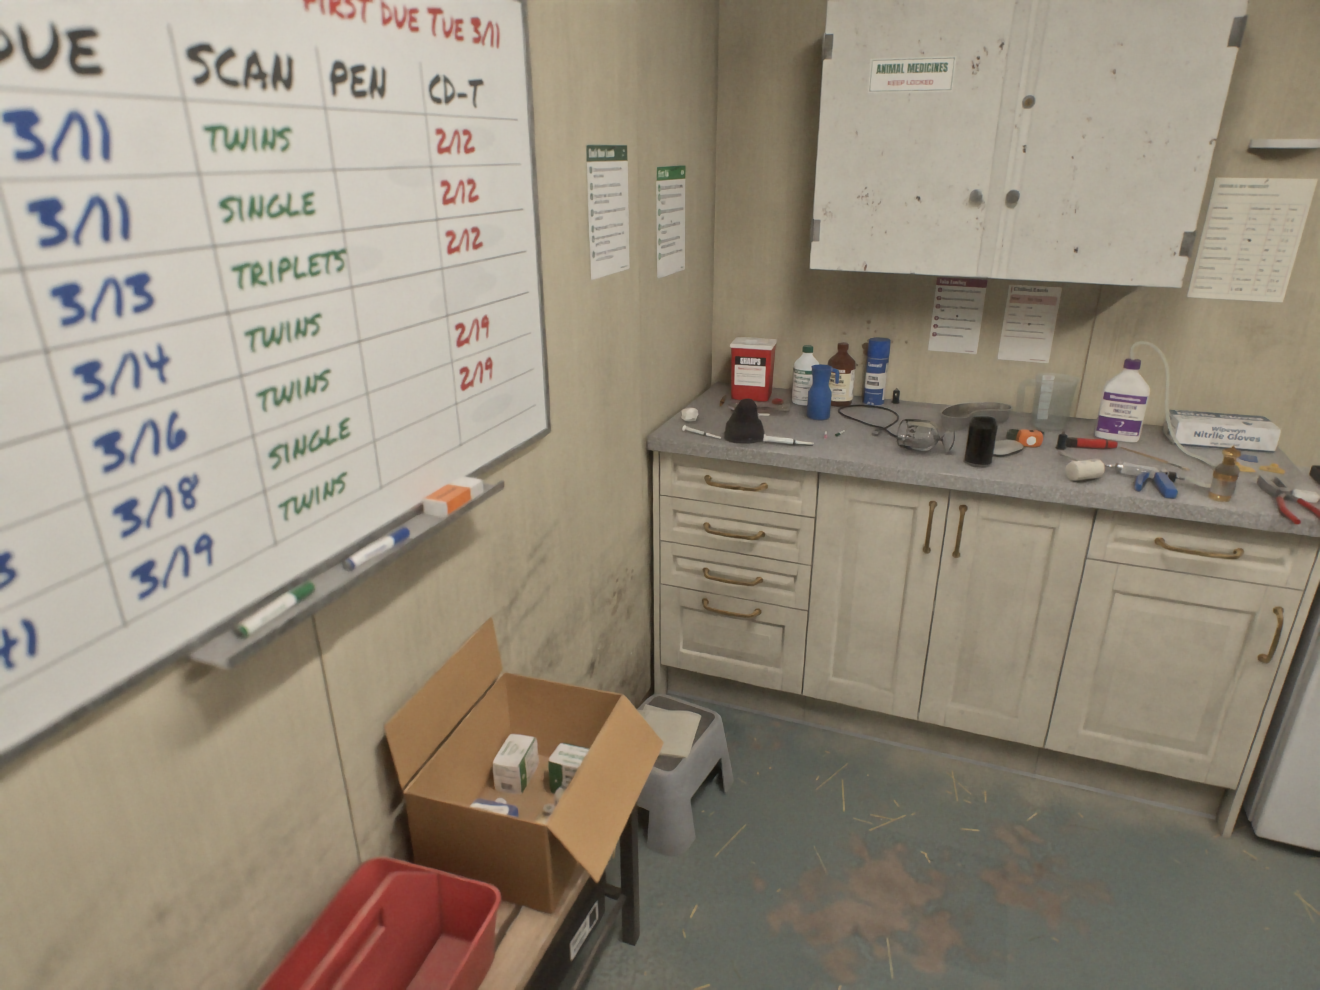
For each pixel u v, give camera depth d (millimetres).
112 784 935
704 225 2525
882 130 2079
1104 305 2315
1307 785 1999
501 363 1544
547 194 1639
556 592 1927
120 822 952
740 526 2319
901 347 2551
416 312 1294
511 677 1697
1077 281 2049
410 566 1393
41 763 857
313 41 1035
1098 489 1925
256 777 1137
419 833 1412
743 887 1995
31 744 825
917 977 1780
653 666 2662
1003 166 2011
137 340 875
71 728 881
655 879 2016
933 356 2527
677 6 2103
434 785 1475
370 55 1128
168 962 1042
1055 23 1876
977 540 2098
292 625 1043
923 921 1909
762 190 2526
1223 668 1995
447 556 1491
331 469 1169
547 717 1709
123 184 838
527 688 1695
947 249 2126
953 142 2034
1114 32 1845
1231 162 2098
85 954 934
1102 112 1906
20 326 767
